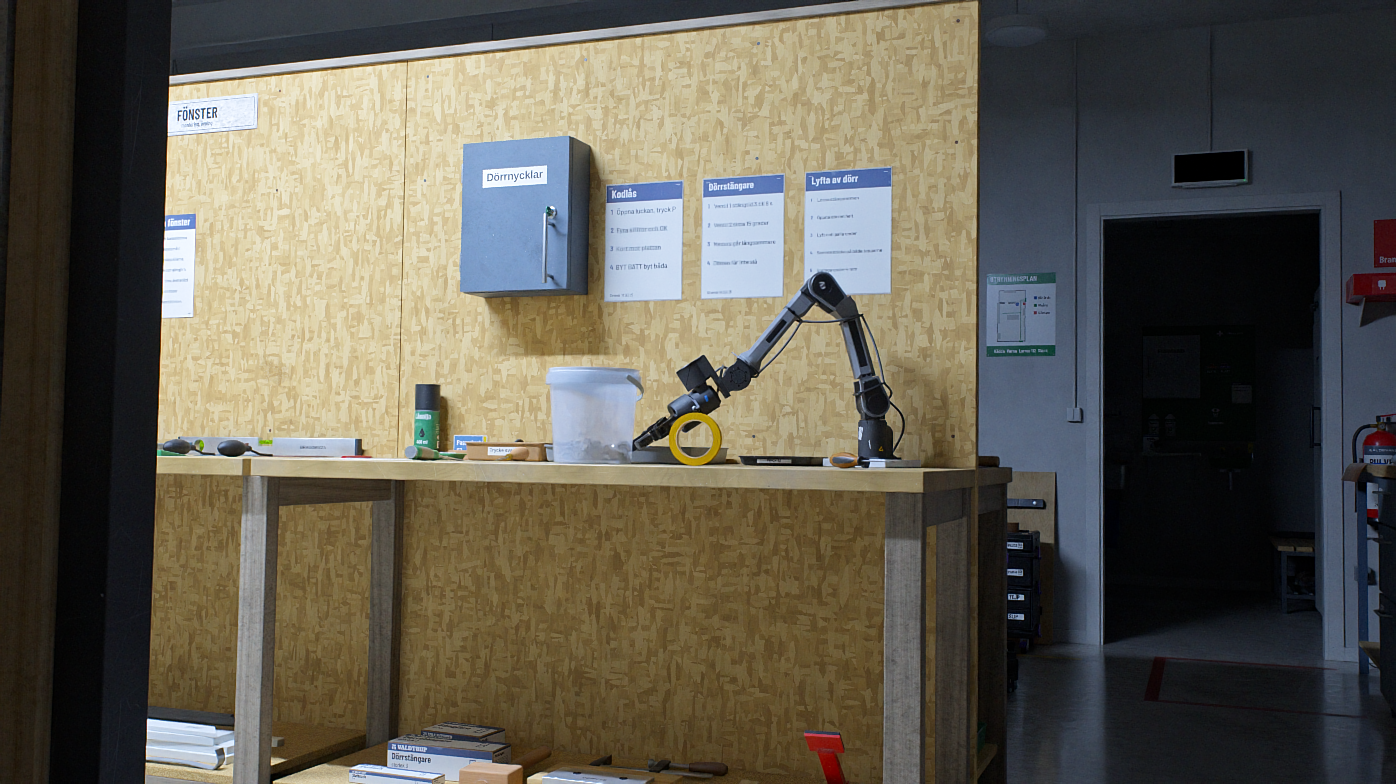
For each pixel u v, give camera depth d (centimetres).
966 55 301.2
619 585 325.7
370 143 358.5
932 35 304.3
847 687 303.9
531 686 333.0
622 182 330.8
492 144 331.0
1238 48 634.0
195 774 303.6
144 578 126.6
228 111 376.0
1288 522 916.4
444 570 343.7
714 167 322.1
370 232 357.1
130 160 125.1
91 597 122.7
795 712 308.0
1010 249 667.8
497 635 337.2
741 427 316.3
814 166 312.9
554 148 324.6
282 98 369.8
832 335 309.3
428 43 684.9
